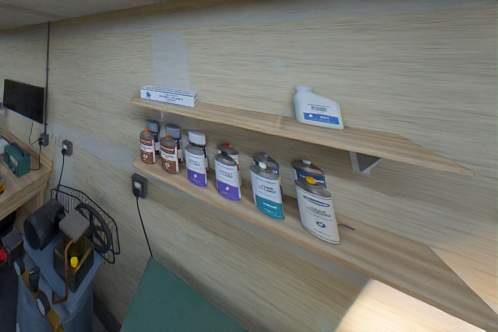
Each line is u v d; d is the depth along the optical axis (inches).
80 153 50.42
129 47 44.42
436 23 19.90
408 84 20.52
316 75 24.91
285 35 27.31
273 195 21.85
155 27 40.71
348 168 22.39
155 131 35.41
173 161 29.52
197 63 34.46
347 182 22.31
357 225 20.86
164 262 34.00
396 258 17.52
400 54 21.06
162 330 23.99
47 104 62.62
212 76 32.66
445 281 15.77
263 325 25.27
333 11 24.61
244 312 26.59
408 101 20.40
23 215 61.03
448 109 18.93
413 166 19.76
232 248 28.24
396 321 19.34
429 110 19.57
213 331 23.93
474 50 18.45
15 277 48.45
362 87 22.44
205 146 30.34
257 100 28.44
